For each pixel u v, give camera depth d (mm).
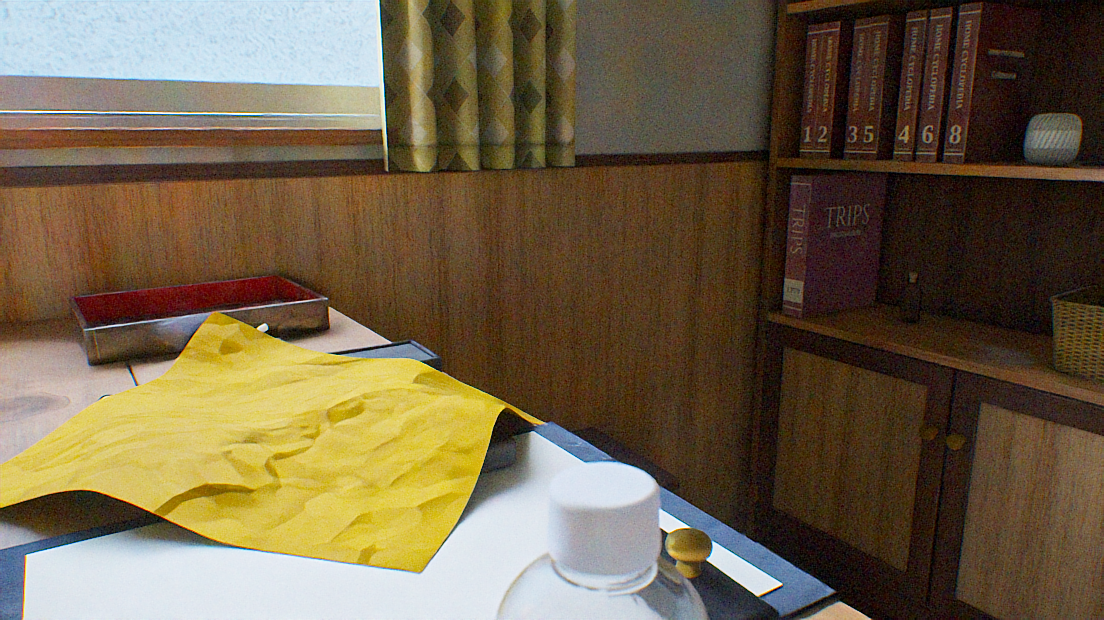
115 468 454
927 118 1370
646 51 1416
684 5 1445
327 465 507
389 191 1187
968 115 1303
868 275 1721
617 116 1407
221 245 1066
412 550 414
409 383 614
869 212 1680
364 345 828
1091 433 1172
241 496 459
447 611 362
